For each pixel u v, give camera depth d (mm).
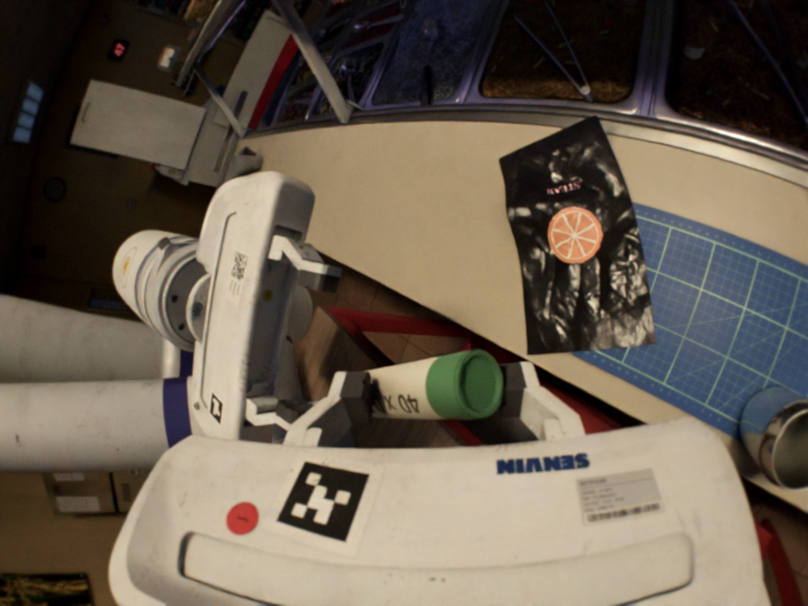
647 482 73
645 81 355
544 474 84
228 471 97
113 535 1049
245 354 199
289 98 1192
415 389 129
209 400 219
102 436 229
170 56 923
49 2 1057
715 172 245
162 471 94
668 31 315
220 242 221
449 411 118
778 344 194
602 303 326
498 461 91
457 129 488
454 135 491
